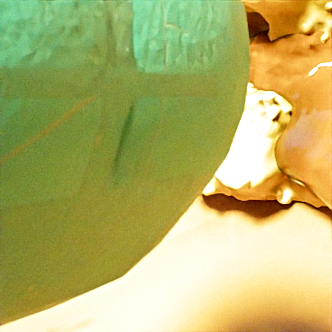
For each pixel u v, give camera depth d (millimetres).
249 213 89
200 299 84
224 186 84
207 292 84
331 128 77
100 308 89
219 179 83
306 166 78
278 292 81
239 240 87
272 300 81
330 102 79
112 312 88
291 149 79
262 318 80
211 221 90
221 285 84
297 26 81
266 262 84
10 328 92
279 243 85
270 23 81
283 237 85
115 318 87
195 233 90
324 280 80
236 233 88
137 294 88
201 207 92
